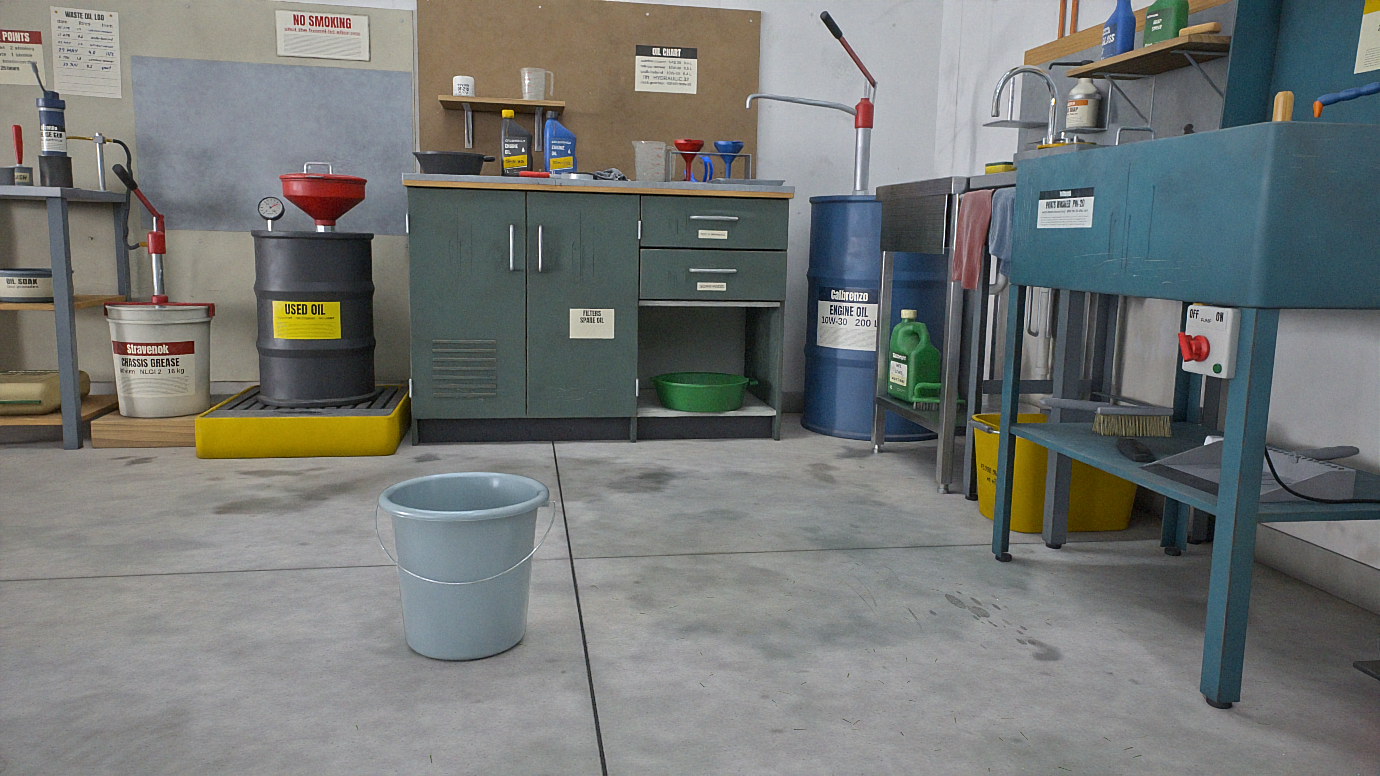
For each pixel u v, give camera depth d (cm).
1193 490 165.7
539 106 355.7
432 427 337.5
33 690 153.8
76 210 354.4
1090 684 163.6
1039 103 322.5
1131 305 277.8
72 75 348.2
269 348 327.2
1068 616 193.2
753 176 394.6
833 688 159.5
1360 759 142.4
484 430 340.7
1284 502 159.4
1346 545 207.0
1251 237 146.9
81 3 345.7
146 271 361.2
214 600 191.5
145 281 361.6
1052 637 182.6
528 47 372.6
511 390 333.5
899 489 288.9
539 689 156.8
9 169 306.9
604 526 245.1
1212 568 156.1
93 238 356.6
